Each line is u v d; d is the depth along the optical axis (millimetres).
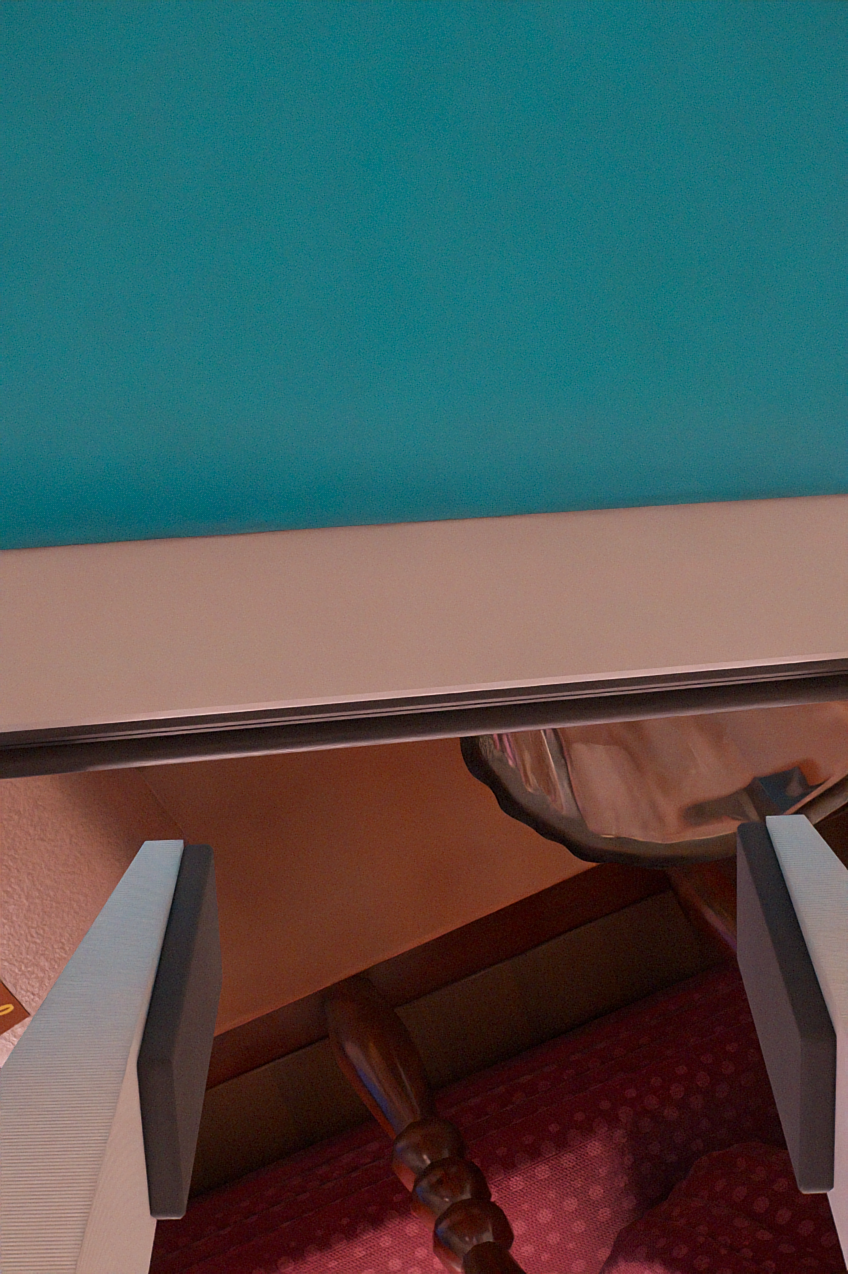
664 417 140
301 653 134
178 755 134
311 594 136
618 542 141
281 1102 829
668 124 145
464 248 139
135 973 153
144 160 135
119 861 463
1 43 135
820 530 145
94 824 459
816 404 142
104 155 135
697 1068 808
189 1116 153
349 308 136
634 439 139
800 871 165
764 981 162
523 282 139
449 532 139
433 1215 723
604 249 141
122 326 132
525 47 144
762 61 148
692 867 808
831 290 144
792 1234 737
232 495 133
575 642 139
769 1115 813
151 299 133
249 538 136
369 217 138
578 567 140
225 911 538
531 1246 803
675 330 141
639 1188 808
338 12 141
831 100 148
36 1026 146
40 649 131
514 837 552
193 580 134
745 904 171
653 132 144
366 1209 795
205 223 135
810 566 144
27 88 134
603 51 145
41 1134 133
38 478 129
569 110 143
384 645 136
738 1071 807
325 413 134
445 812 544
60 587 132
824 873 164
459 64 142
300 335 135
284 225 136
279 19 140
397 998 822
